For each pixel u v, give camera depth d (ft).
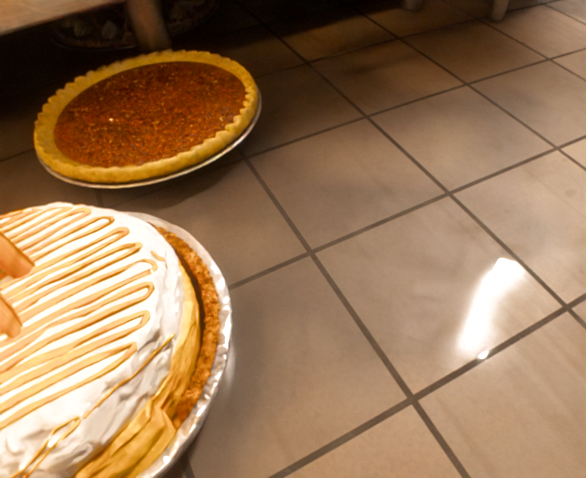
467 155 1.374
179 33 1.751
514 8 2.083
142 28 1.511
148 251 0.775
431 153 1.381
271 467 0.826
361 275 1.095
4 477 0.577
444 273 1.095
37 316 0.685
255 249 1.152
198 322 0.877
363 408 0.893
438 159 1.363
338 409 0.892
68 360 0.640
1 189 1.326
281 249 1.150
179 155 1.187
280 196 1.271
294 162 1.363
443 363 0.949
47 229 0.805
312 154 1.386
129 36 1.689
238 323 1.018
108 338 0.661
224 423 0.878
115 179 1.172
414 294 1.058
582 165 1.344
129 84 1.468
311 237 1.173
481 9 2.070
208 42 1.886
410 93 1.597
